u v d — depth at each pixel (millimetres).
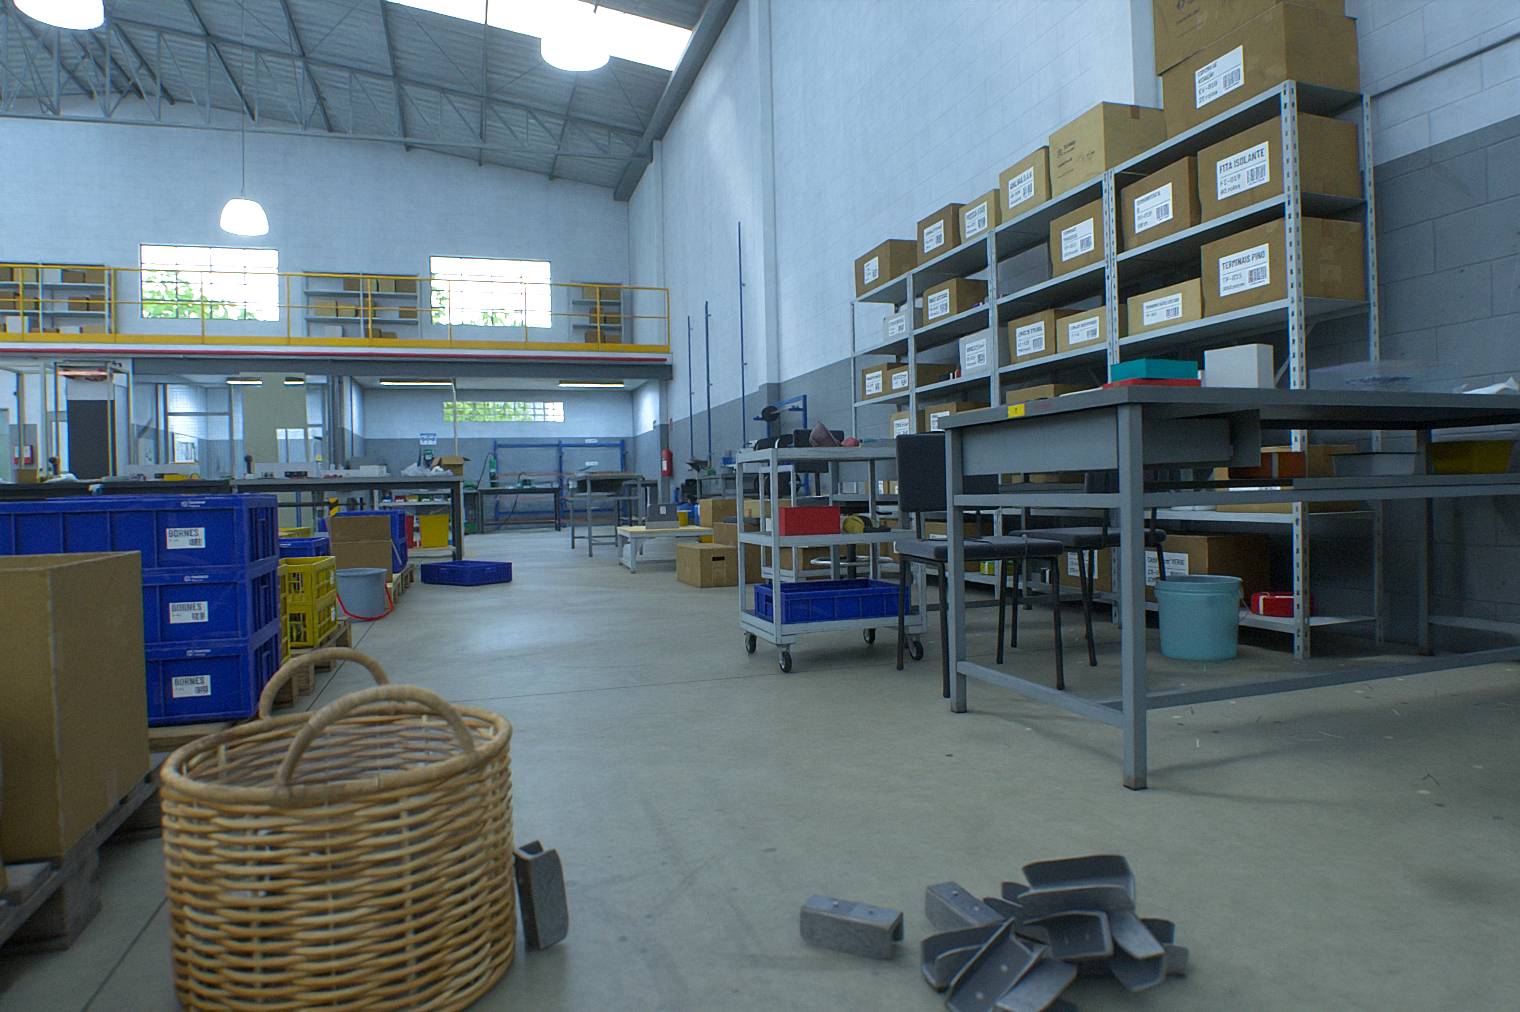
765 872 1534
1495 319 3056
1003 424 2386
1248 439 2124
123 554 1581
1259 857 1525
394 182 17843
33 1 6762
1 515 1916
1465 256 3146
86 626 1397
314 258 17404
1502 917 1269
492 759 1192
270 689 1355
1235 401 1945
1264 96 3268
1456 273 3179
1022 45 5666
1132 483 1879
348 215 17587
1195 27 3580
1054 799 1852
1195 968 1180
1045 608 4728
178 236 16673
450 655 3731
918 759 2157
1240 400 1949
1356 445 3586
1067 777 1989
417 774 1077
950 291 5604
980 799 1866
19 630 1252
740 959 1245
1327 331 3695
